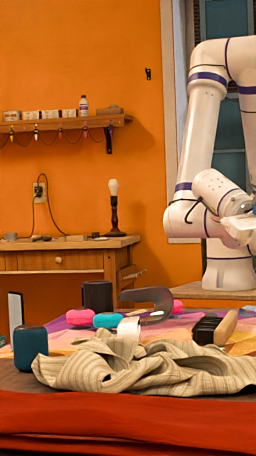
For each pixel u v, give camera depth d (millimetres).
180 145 5214
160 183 5164
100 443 1418
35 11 5197
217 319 2467
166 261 5218
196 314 2878
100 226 5283
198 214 2776
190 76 2963
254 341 2371
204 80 2918
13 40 5252
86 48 5157
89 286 2757
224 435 1364
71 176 5282
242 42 2903
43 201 5338
